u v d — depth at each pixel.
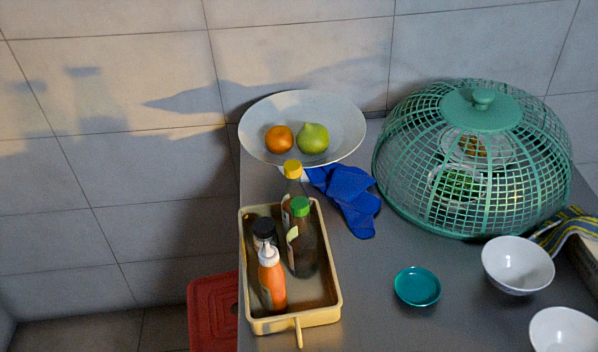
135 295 1.714
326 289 0.904
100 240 1.516
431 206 1.046
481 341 0.830
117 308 1.753
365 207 1.036
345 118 1.126
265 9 1.082
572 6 1.151
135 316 1.745
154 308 1.764
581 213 0.964
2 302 1.666
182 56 1.138
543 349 0.806
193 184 1.400
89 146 1.281
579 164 1.491
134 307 1.759
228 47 1.133
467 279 0.916
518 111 0.993
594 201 1.043
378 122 1.256
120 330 1.709
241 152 1.191
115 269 1.613
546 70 1.258
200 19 1.084
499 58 1.221
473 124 0.968
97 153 1.298
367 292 0.902
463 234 0.973
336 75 1.207
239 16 1.087
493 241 0.908
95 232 1.491
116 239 1.520
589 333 0.798
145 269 1.628
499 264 0.920
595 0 1.147
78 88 1.170
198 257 1.613
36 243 1.499
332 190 1.063
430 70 1.223
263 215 1.013
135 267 1.616
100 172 1.341
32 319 1.744
